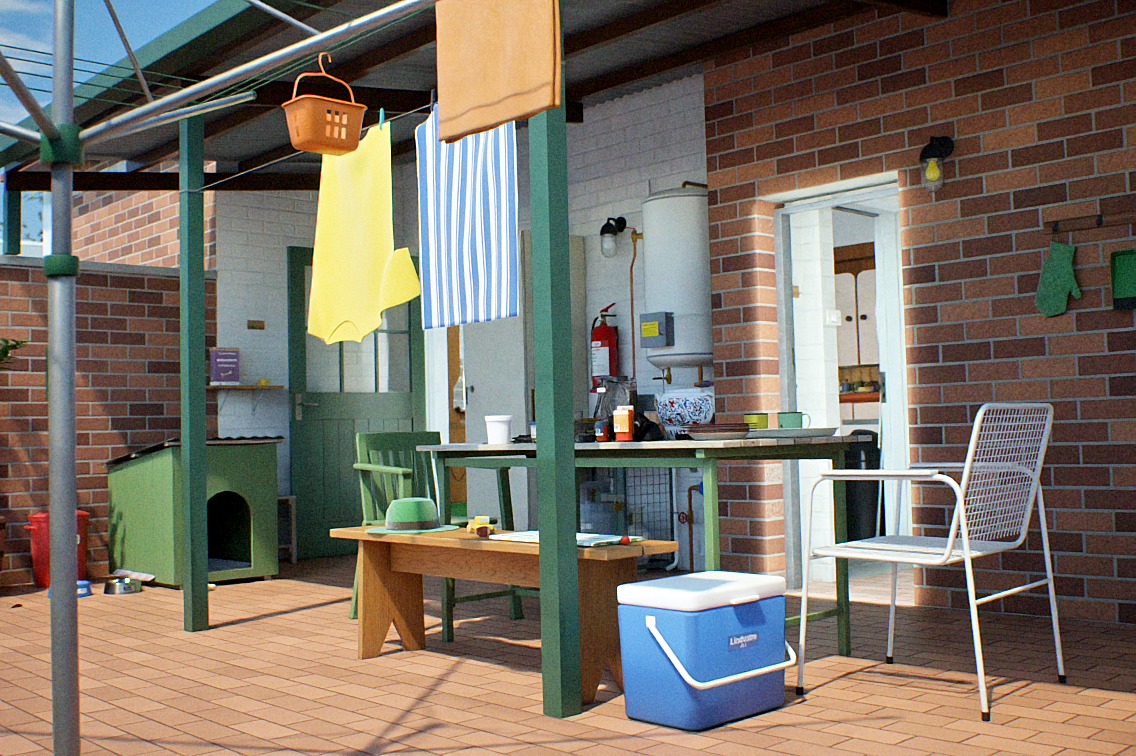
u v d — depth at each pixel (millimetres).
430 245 3740
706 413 4105
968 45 4890
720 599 3096
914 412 5053
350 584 6299
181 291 4929
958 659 3855
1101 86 4484
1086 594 4498
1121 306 4358
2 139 5982
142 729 3184
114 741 3058
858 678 3619
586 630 3403
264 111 5916
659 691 3100
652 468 6520
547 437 3277
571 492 3290
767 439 3613
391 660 4123
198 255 4927
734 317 5770
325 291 4107
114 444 6999
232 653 4317
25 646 4529
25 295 6687
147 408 7152
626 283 6923
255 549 6494
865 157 5247
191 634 4761
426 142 3751
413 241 8449
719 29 5555
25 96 2050
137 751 2955
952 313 4931
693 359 6040
